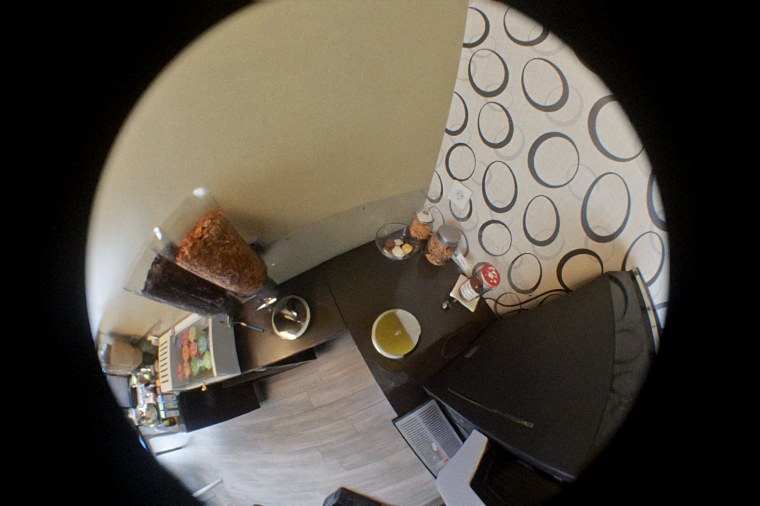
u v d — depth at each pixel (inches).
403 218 27.02
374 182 17.37
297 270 23.05
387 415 35.16
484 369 9.70
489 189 13.74
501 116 7.11
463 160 14.70
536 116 4.24
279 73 3.51
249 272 11.07
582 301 4.55
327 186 14.64
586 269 5.59
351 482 18.19
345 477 19.50
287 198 13.07
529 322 9.94
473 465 2.22
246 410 22.19
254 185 9.81
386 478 19.80
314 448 25.89
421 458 7.02
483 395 6.71
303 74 4.42
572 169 4.13
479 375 9.41
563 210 6.63
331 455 25.01
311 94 6.16
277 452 21.58
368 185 17.33
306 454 23.77
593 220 3.94
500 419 3.82
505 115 6.70
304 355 33.79
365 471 21.75
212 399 14.57
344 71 5.34
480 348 14.13
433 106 10.52
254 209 11.57
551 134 4.15
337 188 15.52
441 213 23.74
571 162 3.90
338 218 19.37
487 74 4.56
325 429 31.01
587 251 5.22
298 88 5.26
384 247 24.93
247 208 10.96
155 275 3.77
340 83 6.21
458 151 14.49
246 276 10.81
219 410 14.22
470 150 12.96
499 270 17.25
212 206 8.13
